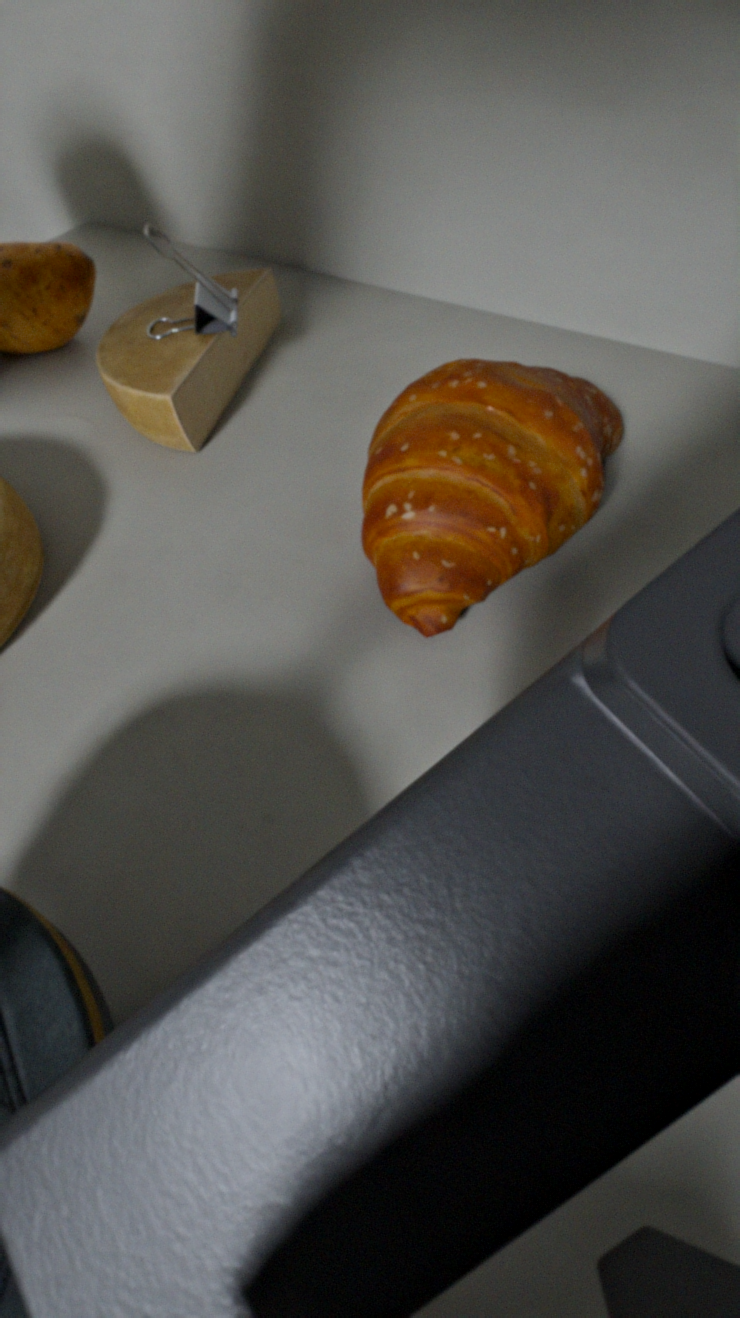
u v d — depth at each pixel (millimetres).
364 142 251
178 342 224
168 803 139
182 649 167
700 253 210
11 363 284
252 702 154
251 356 259
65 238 387
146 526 202
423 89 222
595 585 169
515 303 267
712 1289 68
